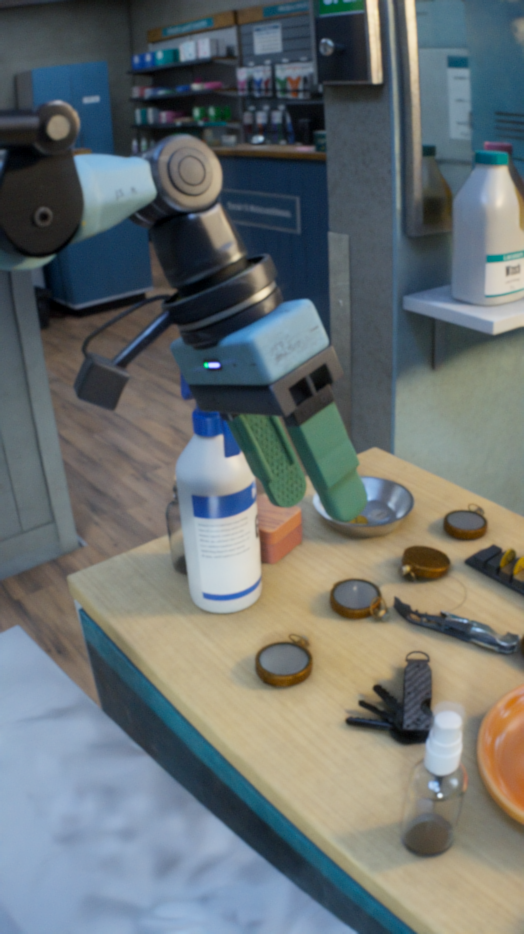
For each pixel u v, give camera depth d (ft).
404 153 2.900
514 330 3.789
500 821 1.549
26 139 0.960
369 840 1.544
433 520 2.699
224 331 1.367
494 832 1.524
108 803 1.778
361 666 2.057
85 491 9.191
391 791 1.664
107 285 16.090
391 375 3.355
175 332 14.689
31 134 0.959
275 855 1.814
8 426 7.145
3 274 6.563
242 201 11.798
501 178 2.818
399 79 2.740
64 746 1.953
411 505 2.646
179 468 2.131
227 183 11.970
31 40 20.874
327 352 1.402
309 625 2.227
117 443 10.348
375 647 2.123
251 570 2.260
